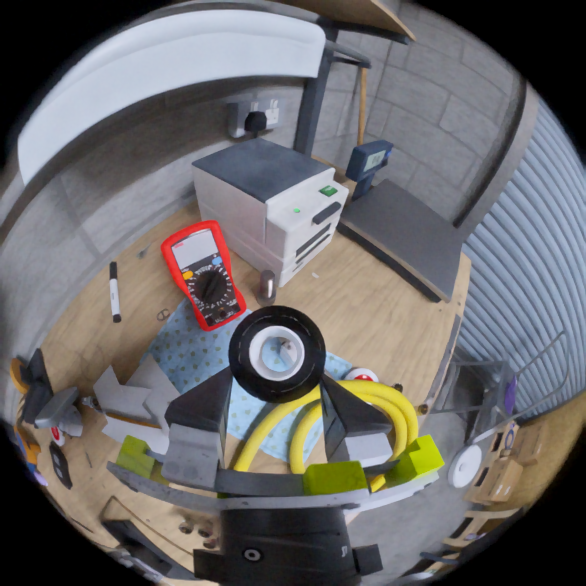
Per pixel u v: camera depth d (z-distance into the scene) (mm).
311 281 385
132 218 347
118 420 210
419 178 853
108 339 277
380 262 431
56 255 213
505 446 771
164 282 346
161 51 56
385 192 491
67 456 129
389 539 587
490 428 735
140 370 256
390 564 385
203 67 108
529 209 448
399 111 658
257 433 239
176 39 51
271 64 153
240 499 53
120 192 284
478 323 1027
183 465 63
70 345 249
